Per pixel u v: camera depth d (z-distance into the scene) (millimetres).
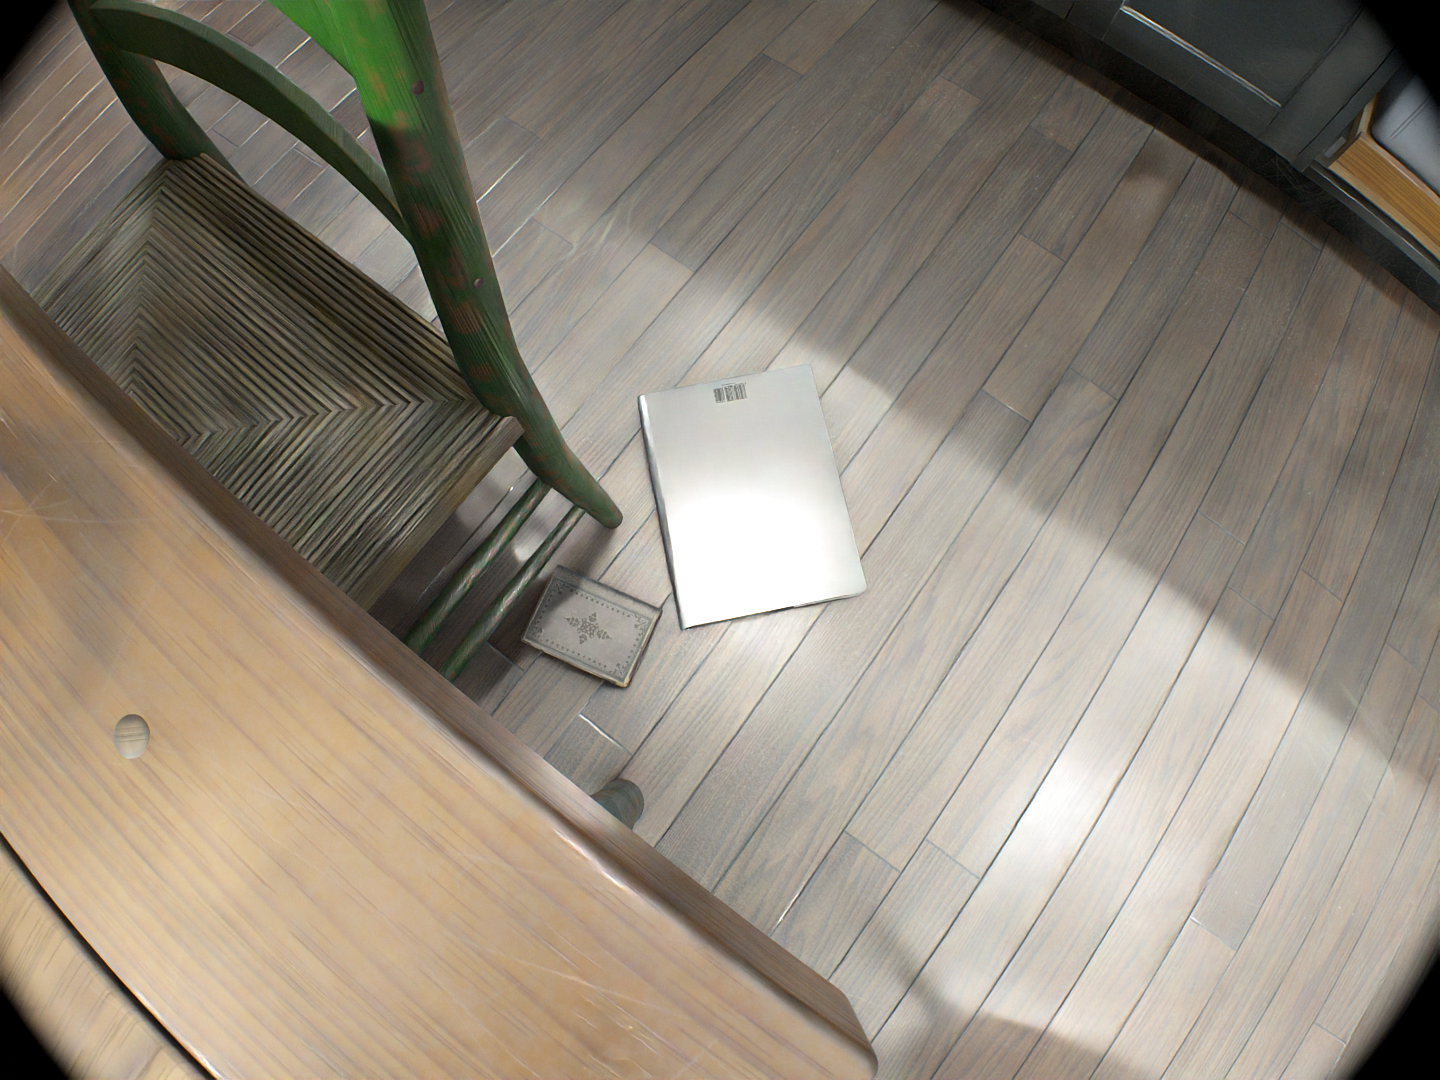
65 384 163
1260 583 912
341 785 141
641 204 1043
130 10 385
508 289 1009
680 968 134
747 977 134
